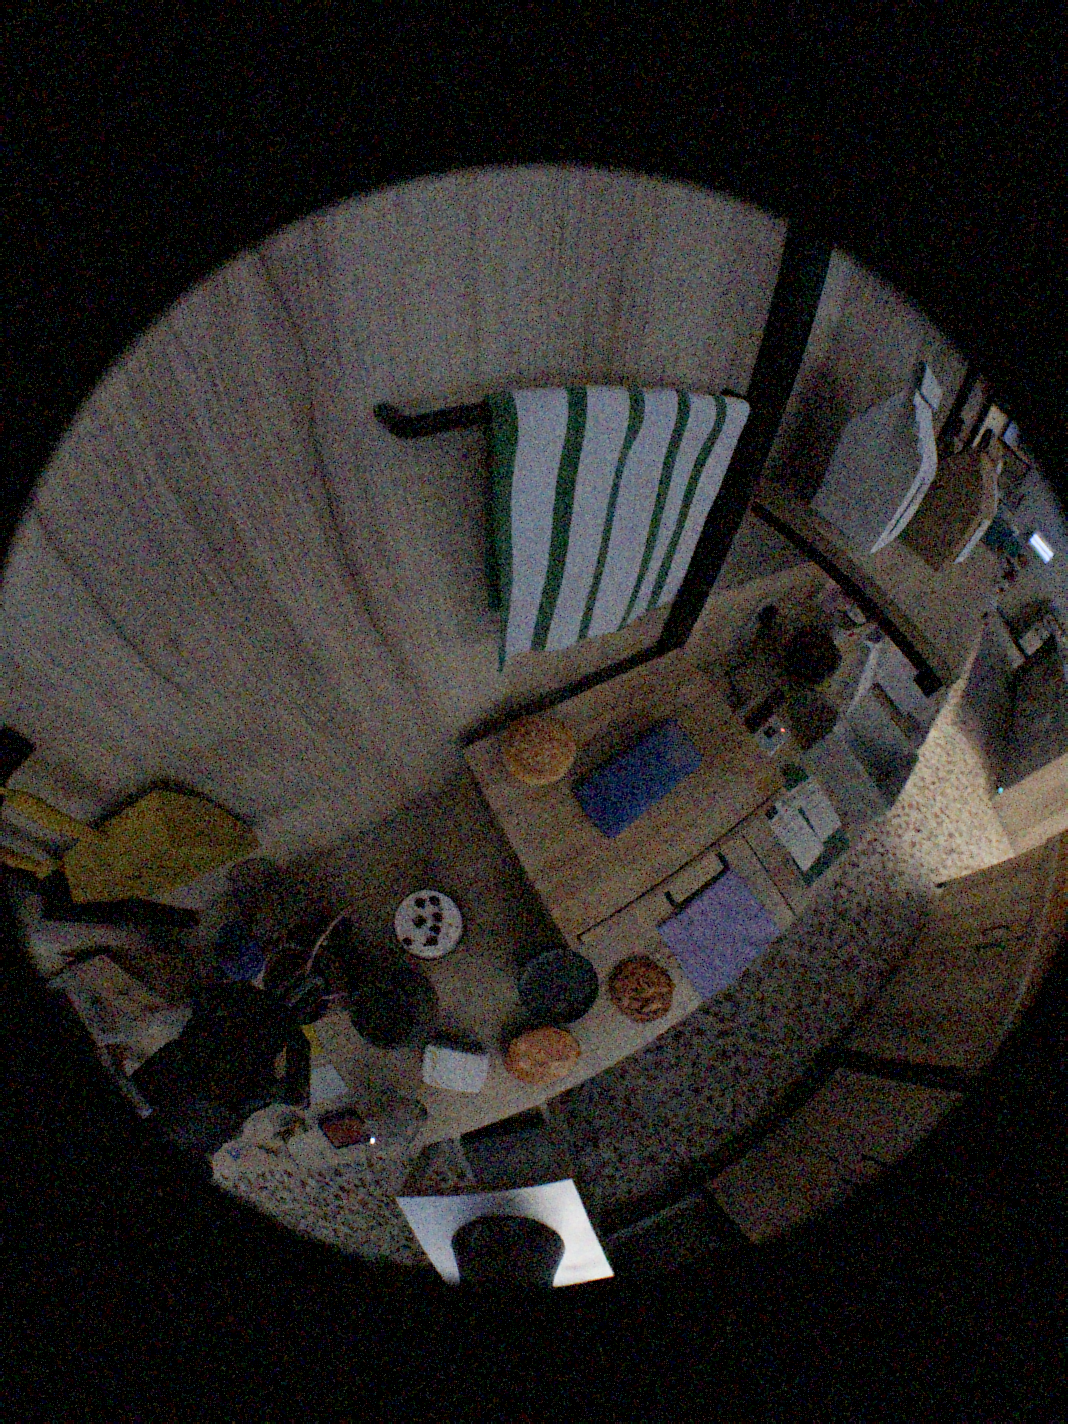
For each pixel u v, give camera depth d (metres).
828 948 1.234
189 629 0.189
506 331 0.149
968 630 0.249
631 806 0.410
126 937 0.393
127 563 0.127
